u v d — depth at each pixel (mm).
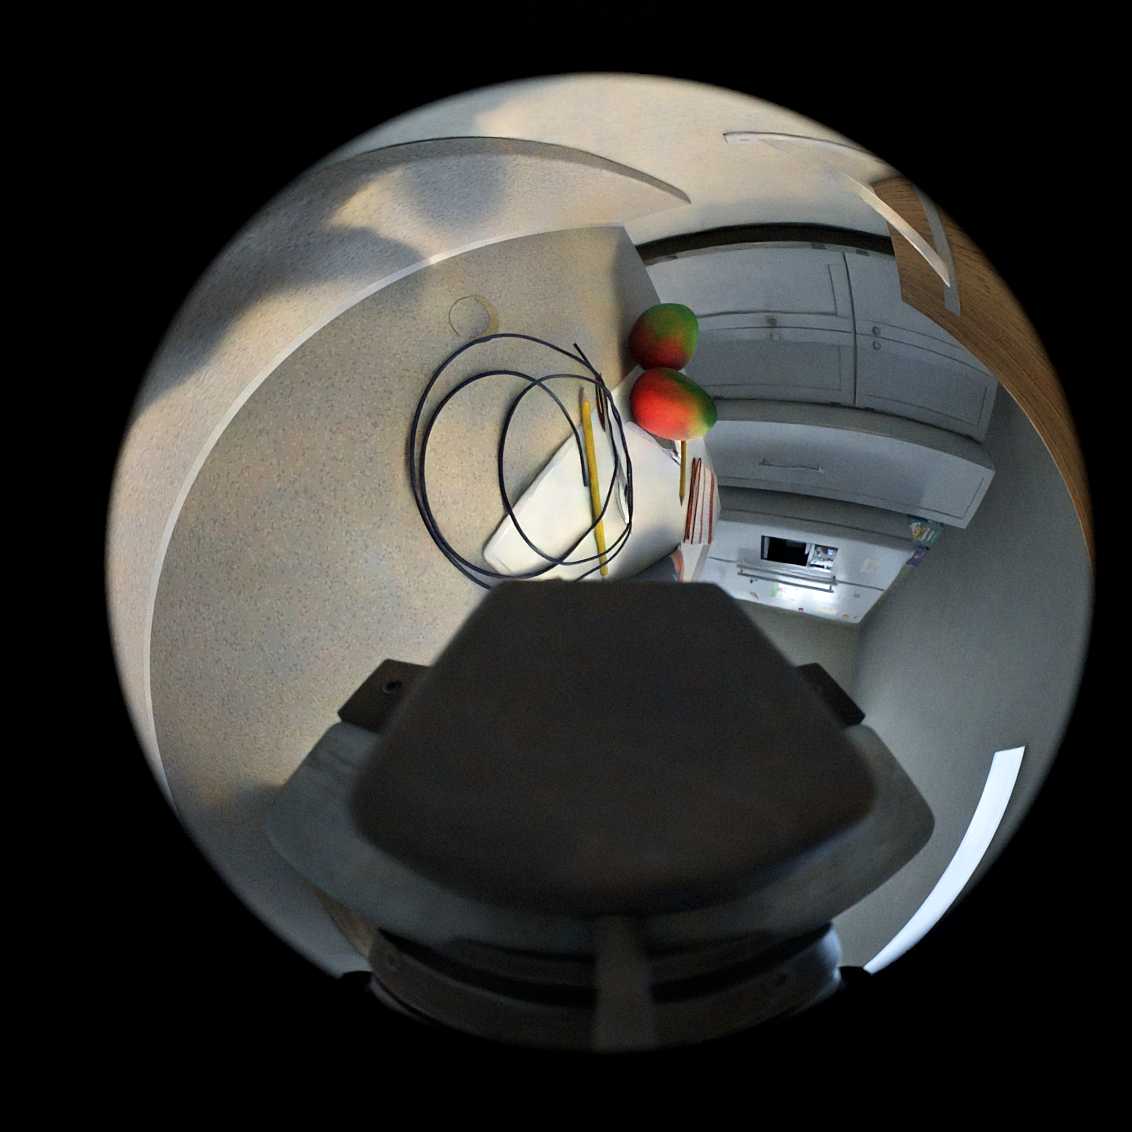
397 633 136
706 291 699
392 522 126
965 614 718
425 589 149
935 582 1157
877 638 2170
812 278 445
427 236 56
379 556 123
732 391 1050
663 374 232
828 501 1134
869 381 637
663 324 213
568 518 236
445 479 147
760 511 1286
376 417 105
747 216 269
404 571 136
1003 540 395
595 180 59
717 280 638
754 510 1304
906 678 1299
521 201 64
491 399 158
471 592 176
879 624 2205
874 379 614
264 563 70
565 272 167
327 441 87
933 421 526
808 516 1152
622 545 283
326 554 98
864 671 2288
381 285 72
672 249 791
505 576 191
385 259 53
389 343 95
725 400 1123
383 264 56
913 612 1458
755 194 109
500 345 150
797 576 1357
